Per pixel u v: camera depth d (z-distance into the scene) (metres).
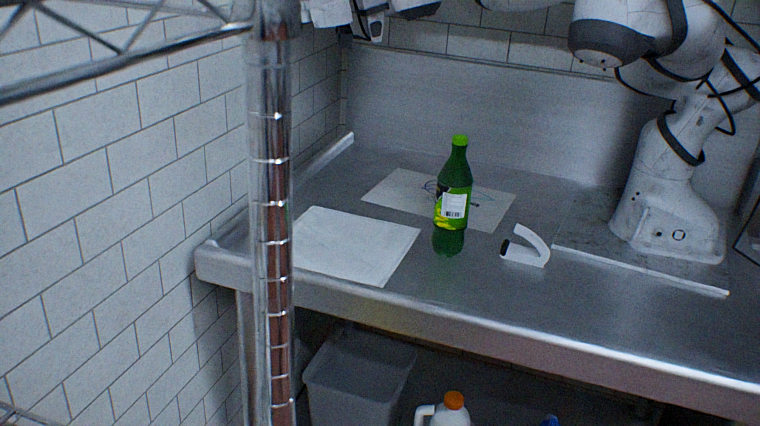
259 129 0.314
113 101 0.819
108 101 0.810
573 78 1.377
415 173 1.448
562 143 1.447
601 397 1.680
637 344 0.912
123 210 0.883
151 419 1.059
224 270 1.025
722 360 0.889
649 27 0.812
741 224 1.308
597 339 0.917
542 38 1.383
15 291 0.725
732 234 1.262
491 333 0.899
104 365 0.910
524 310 0.974
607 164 1.433
